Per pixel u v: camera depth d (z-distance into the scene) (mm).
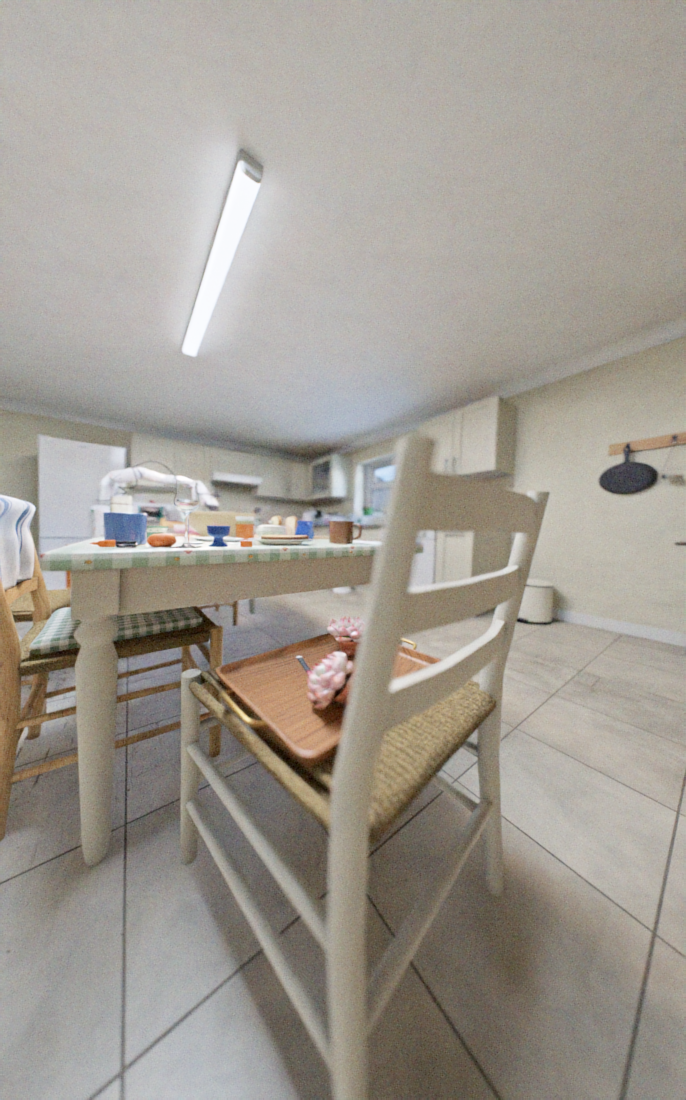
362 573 866
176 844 553
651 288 1377
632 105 793
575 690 1124
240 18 668
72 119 838
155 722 899
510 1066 328
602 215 1067
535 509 439
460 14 658
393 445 3366
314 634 1686
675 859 541
